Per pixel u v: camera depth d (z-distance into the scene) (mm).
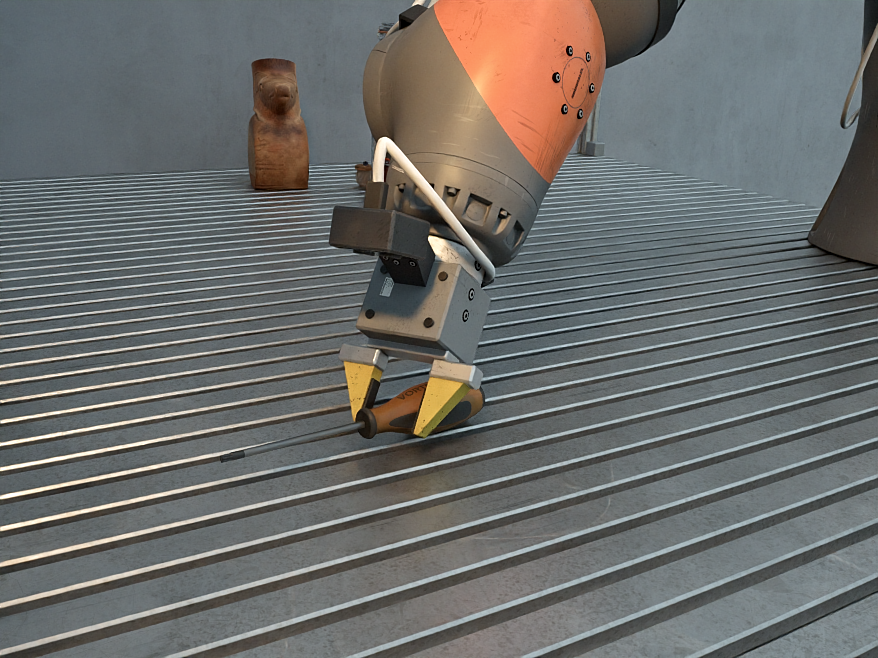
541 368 687
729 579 431
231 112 1557
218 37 1505
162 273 886
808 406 652
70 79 1409
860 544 464
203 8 1478
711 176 2203
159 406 589
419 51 566
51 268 883
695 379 680
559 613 400
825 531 475
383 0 1632
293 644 372
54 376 632
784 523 482
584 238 1109
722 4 2046
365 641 376
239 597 409
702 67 2076
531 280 916
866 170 1057
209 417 577
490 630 387
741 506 497
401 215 482
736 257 1062
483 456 549
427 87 557
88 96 1431
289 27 1561
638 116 2024
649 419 617
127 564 420
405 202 546
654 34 695
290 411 591
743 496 508
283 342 717
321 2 1575
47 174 1437
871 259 1039
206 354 686
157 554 429
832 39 2271
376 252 491
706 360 716
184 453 528
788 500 506
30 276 855
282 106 1263
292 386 630
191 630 377
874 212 1042
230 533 450
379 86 604
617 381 666
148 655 361
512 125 543
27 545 430
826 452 566
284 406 598
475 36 549
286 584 420
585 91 579
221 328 738
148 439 543
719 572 435
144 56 1455
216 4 1486
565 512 484
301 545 443
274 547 451
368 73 612
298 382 638
